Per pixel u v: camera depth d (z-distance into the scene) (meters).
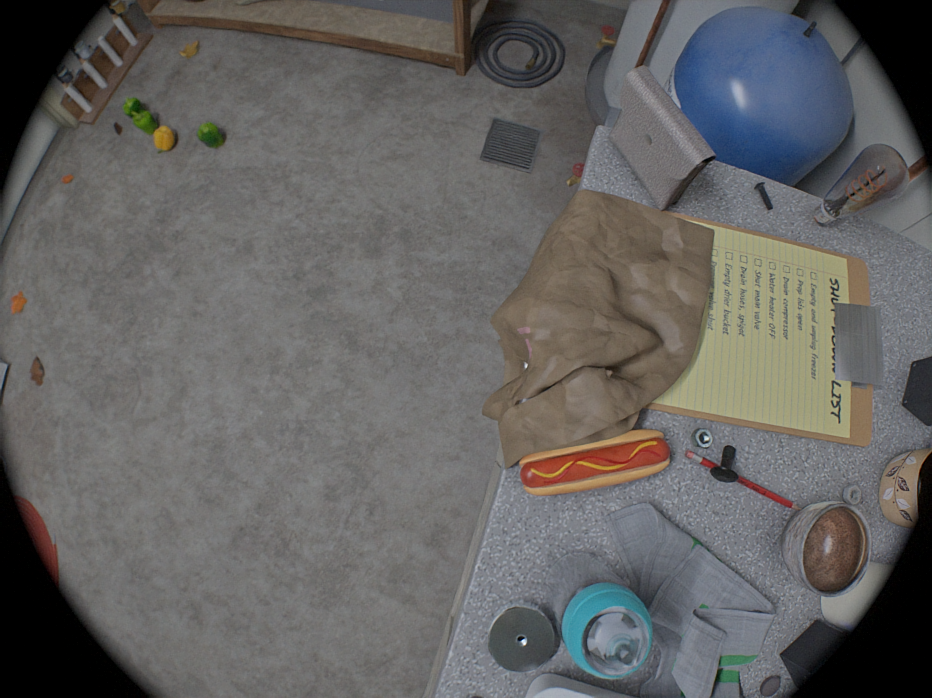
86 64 1.502
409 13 1.572
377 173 1.533
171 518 1.249
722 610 0.369
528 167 1.530
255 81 1.653
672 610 0.373
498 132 1.569
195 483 1.276
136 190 1.538
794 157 0.739
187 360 1.372
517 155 1.544
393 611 1.187
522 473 0.394
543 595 0.390
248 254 1.462
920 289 0.461
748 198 0.490
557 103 1.602
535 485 0.389
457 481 1.276
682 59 0.811
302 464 1.291
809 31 0.645
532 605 0.382
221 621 1.174
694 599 0.380
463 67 1.591
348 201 1.507
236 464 1.291
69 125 1.602
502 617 0.373
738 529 0.401
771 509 0.404
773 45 0.671
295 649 1.157
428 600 1.194
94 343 1.390
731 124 0.745
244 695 1.117
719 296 0.455
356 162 1.546
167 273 1.450
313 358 1.371
